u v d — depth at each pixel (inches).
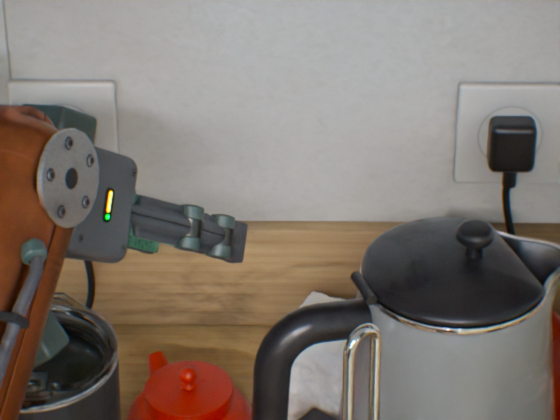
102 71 49.24
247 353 51.66
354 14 48.07
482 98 48.93
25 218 29.83
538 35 48.24
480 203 51.15
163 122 50.04
